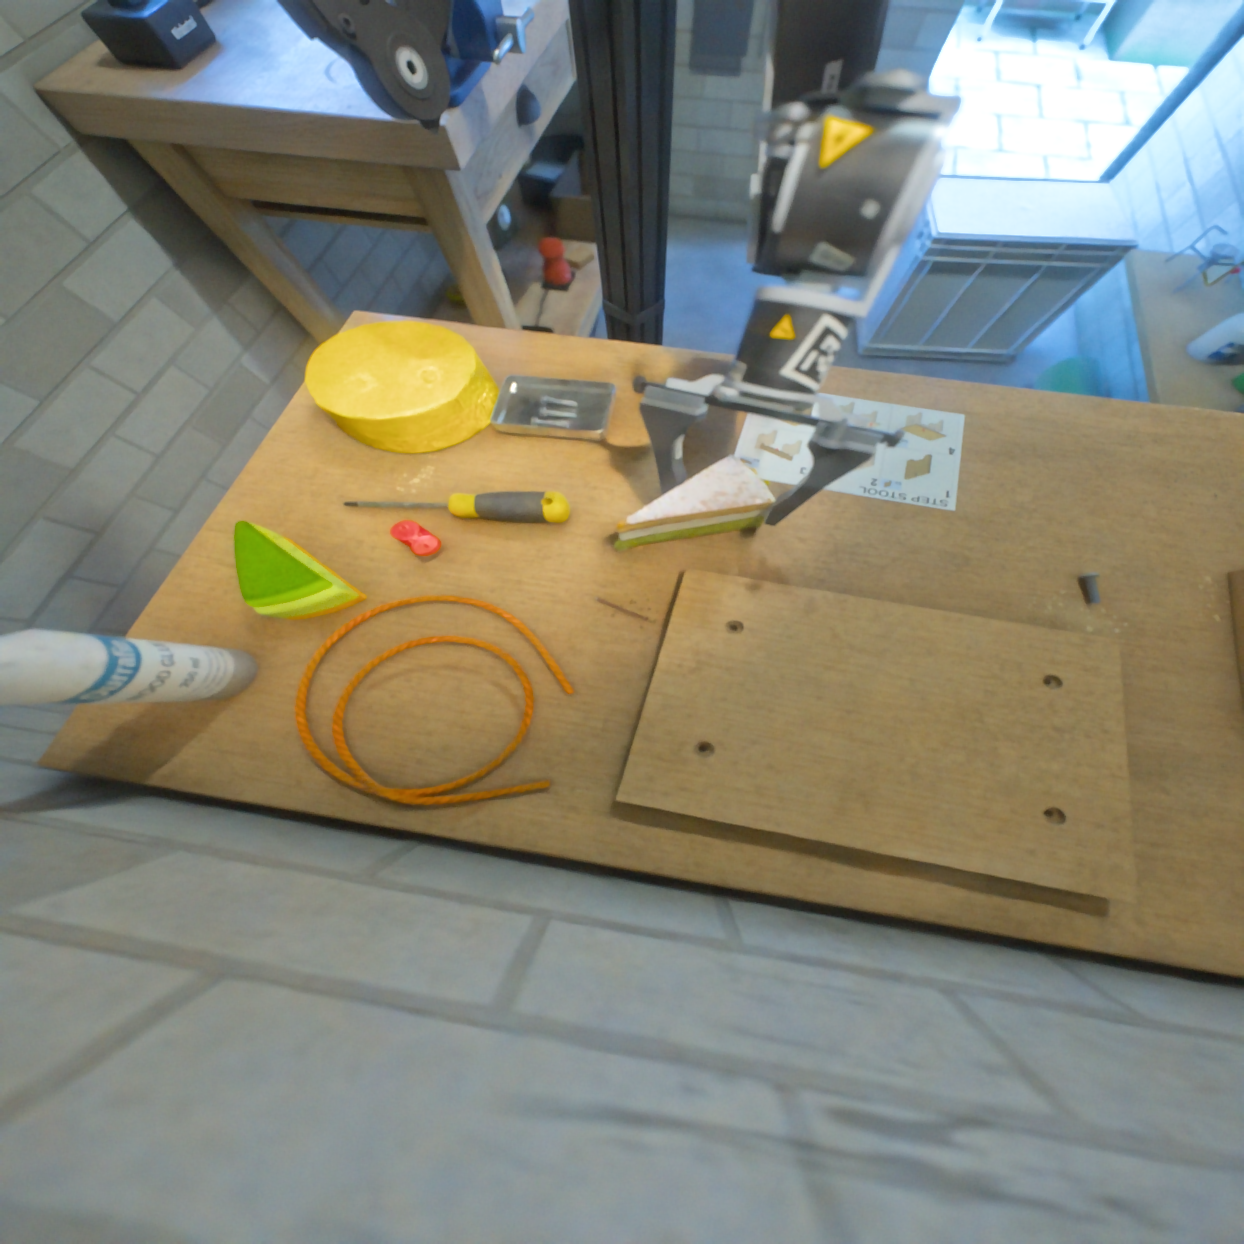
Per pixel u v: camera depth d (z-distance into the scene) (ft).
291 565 0.958
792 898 0.865
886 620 1.001
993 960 0.816
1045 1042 0.609
